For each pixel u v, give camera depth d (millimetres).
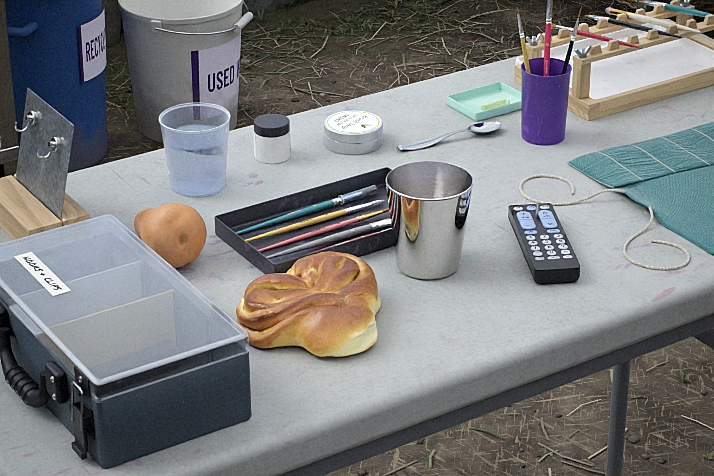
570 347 1750
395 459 2841
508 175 2057
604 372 3066
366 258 1882
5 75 3345
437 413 1685
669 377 3051
